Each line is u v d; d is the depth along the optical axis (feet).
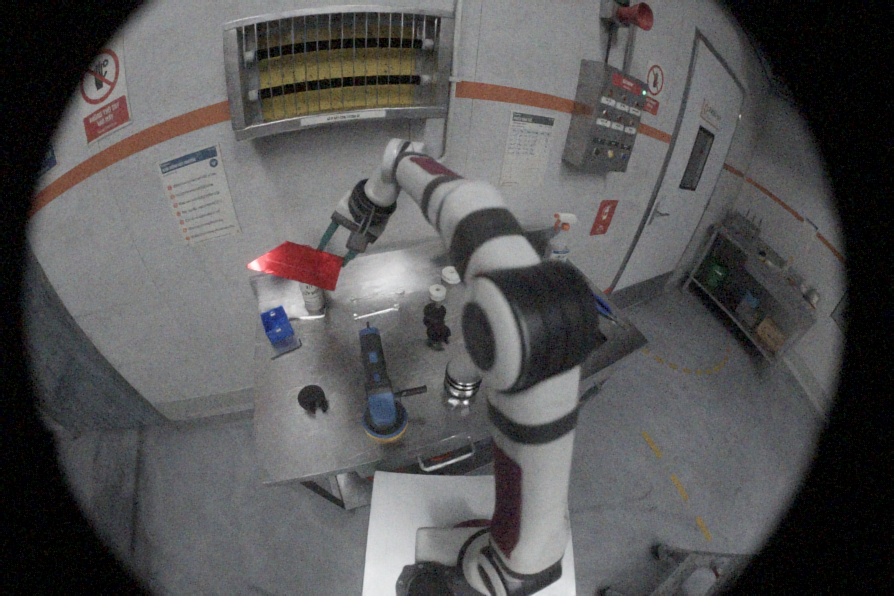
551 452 0.508
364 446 1.865
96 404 3.658
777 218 5.120
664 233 5.677
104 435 3.241
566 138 3.146
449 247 0.676
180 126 1.596
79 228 1.453
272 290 2.785
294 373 2.251
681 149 3.951
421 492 1.750
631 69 2.612
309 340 2.525
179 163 1.787
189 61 1.274
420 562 0.978
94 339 2.189
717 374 5.672
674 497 3.526
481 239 0.567
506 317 0.446
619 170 3.334
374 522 1.559
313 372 2.281
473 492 1.762
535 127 2.908
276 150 2.173
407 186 0.907
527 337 0.430
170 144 1.643
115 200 1.597
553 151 3.226
